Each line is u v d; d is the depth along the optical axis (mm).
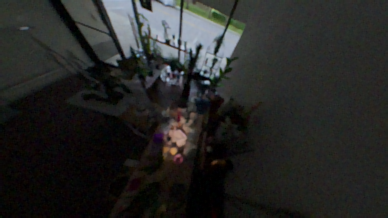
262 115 701
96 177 1363
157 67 2118
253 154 673
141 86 880
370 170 259
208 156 972
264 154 588
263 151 601
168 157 1164
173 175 1070
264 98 733
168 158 1157
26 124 1483
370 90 296
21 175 1187
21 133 1408
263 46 969
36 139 1416
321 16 505
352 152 294
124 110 1370
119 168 1492
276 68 706
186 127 1481
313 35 516
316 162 362
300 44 575
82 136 1597
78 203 1186
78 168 1364
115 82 1495
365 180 262
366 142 277
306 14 597
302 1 658
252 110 609
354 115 311
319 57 457
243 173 711
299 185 390
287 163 454
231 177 835
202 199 796
